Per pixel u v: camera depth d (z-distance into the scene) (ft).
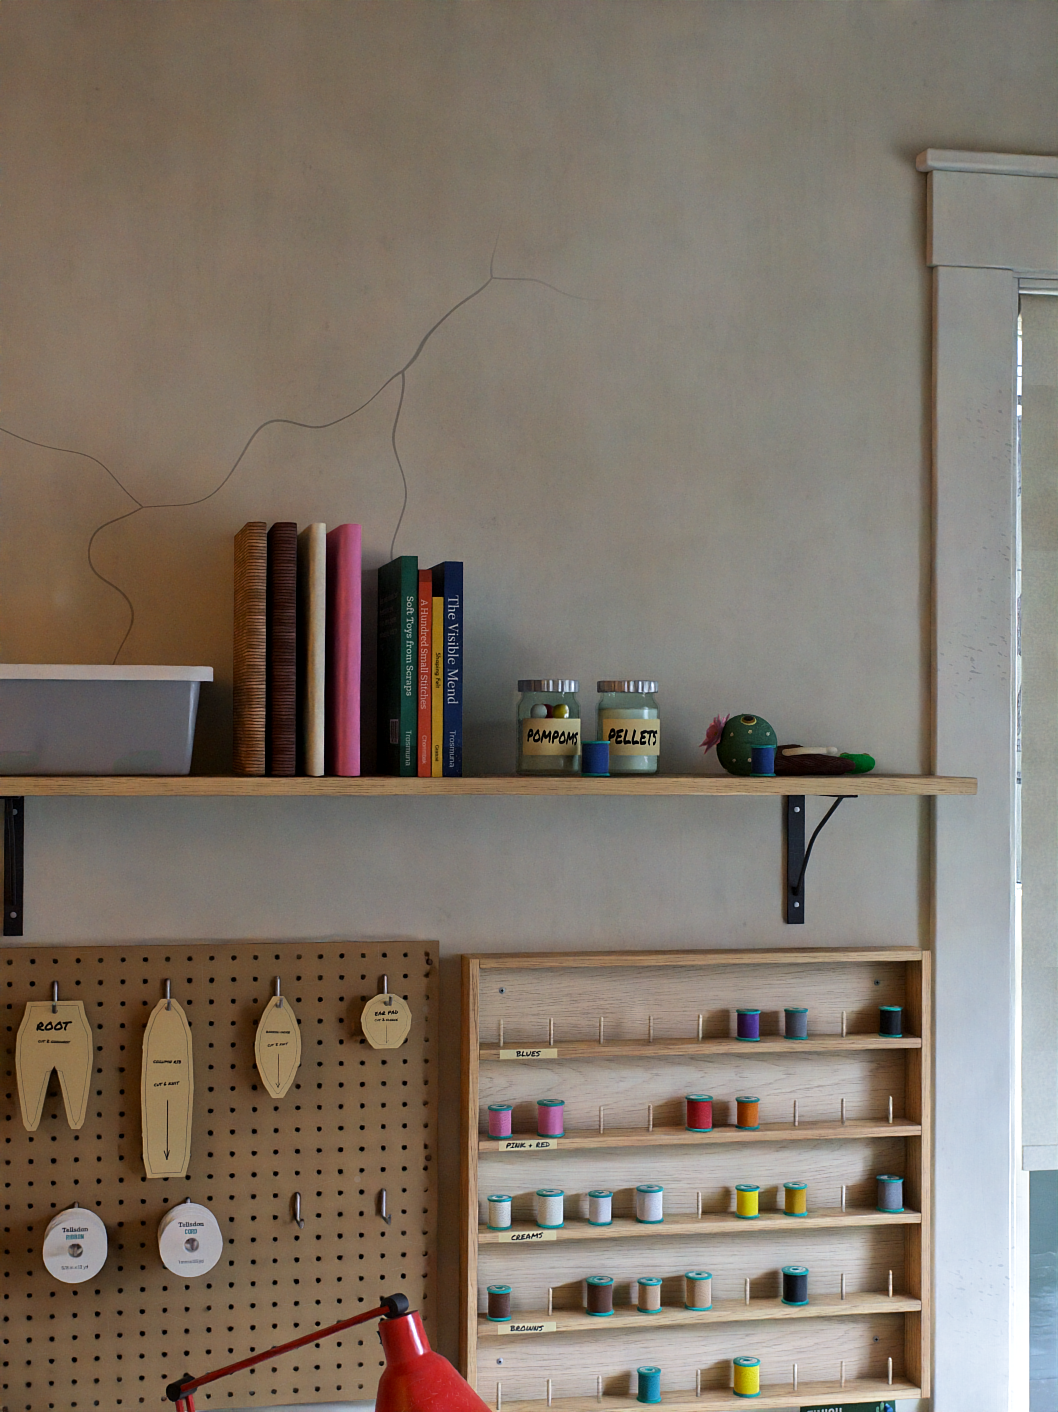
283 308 7.998
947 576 8.504
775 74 8.429
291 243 8.007
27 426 7.790
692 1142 8.108
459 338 8.143
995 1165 8.523
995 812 8.539
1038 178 8.595
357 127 8.065
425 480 8.109
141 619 7.872
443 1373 6.916
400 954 7.991
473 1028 7.928
